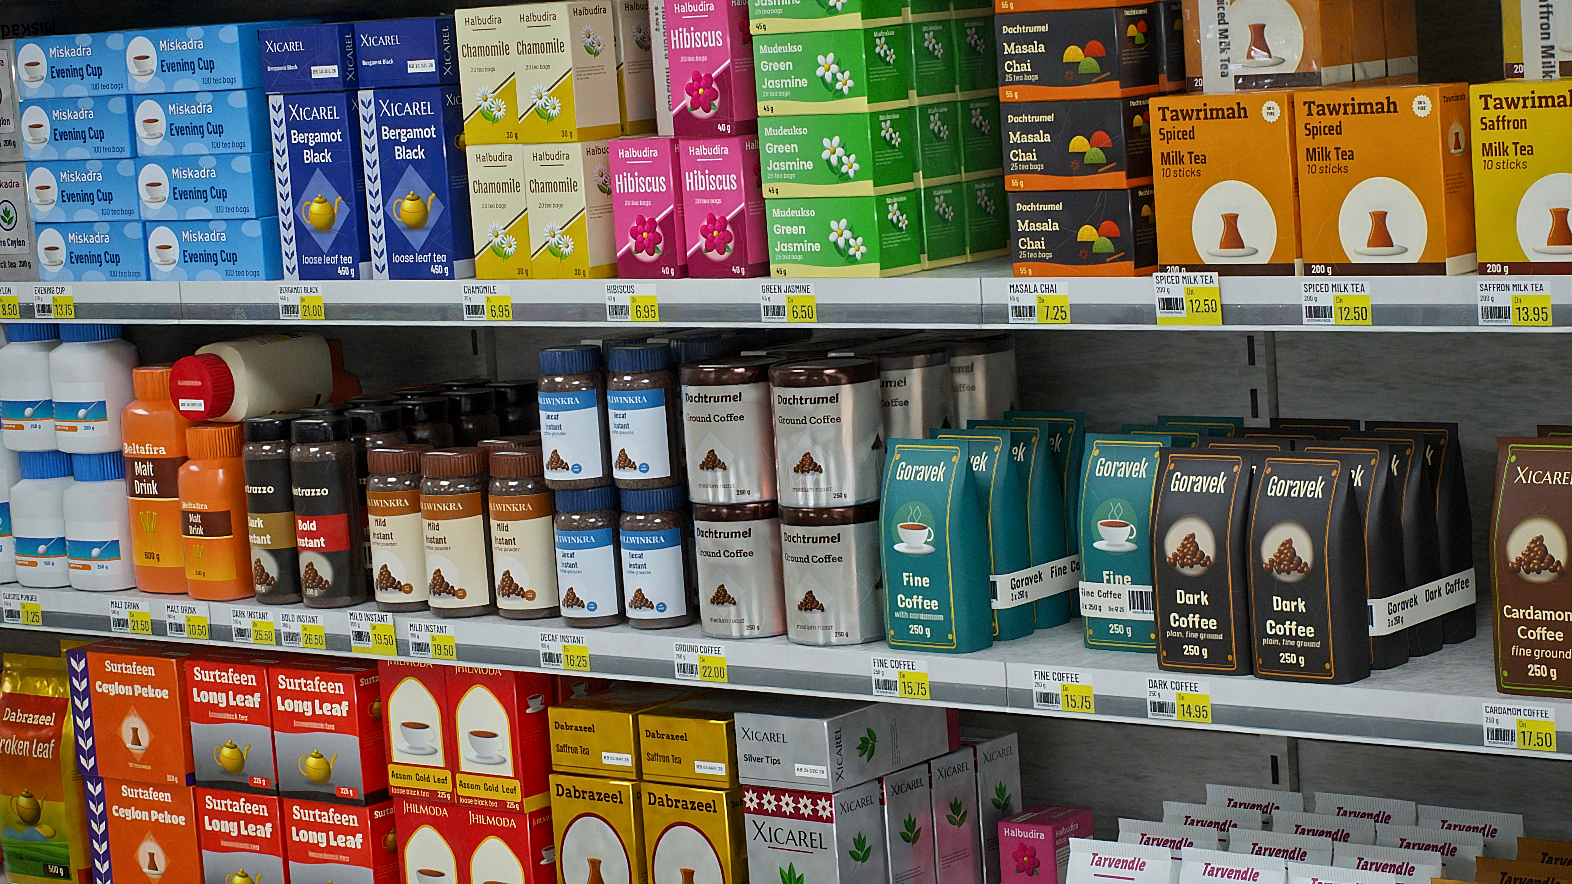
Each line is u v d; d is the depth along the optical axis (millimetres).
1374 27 3087
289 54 3671
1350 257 2965
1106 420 3644
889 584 3318
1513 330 2862
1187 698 3103
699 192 3392
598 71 3473
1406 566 3114
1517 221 2868
